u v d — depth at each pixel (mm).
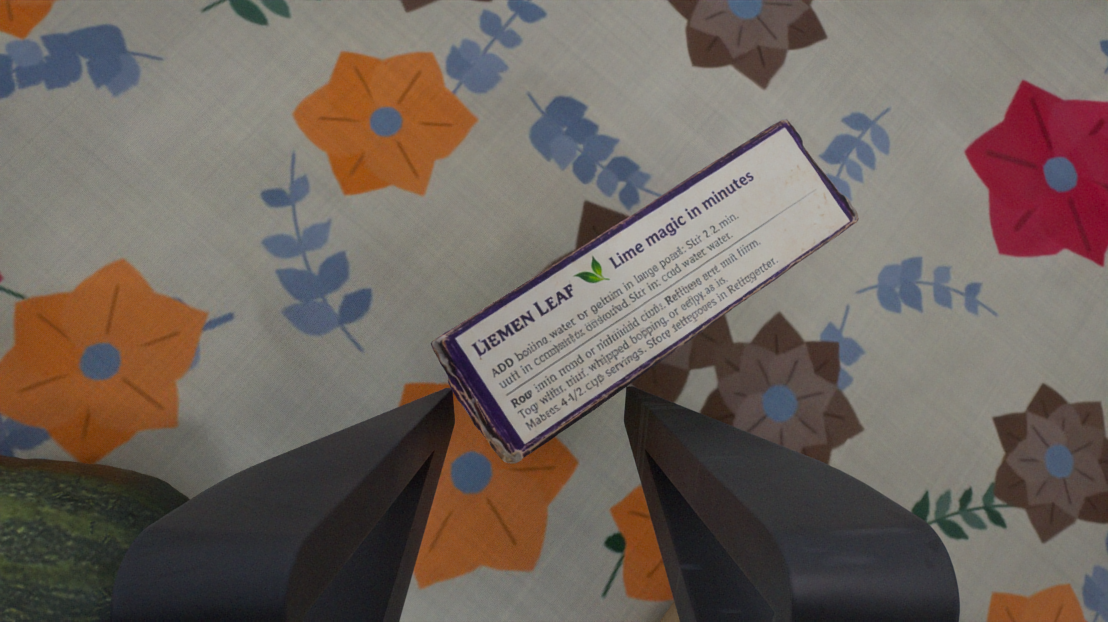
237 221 180
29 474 140
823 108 208
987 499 198
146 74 182
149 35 183
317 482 86
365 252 183
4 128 175
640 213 119
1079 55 223
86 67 180
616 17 203
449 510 178
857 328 200
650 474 125
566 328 115
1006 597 195
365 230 184
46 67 179
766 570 74
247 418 174
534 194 192
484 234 189
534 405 113
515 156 193
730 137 202
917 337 202
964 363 203
